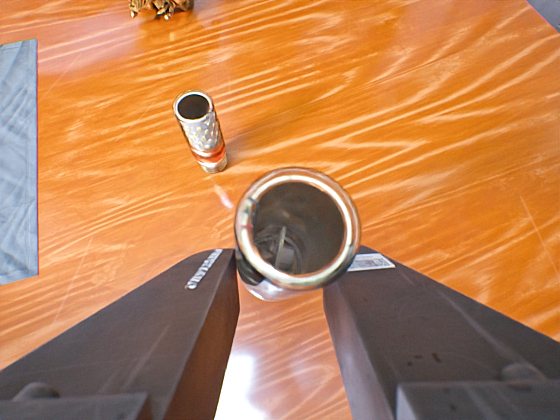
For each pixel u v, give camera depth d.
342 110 0.312
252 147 0.295
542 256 0.260
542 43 0.347
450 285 0.251
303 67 0.331
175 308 0.070
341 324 0.075
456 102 0.317
